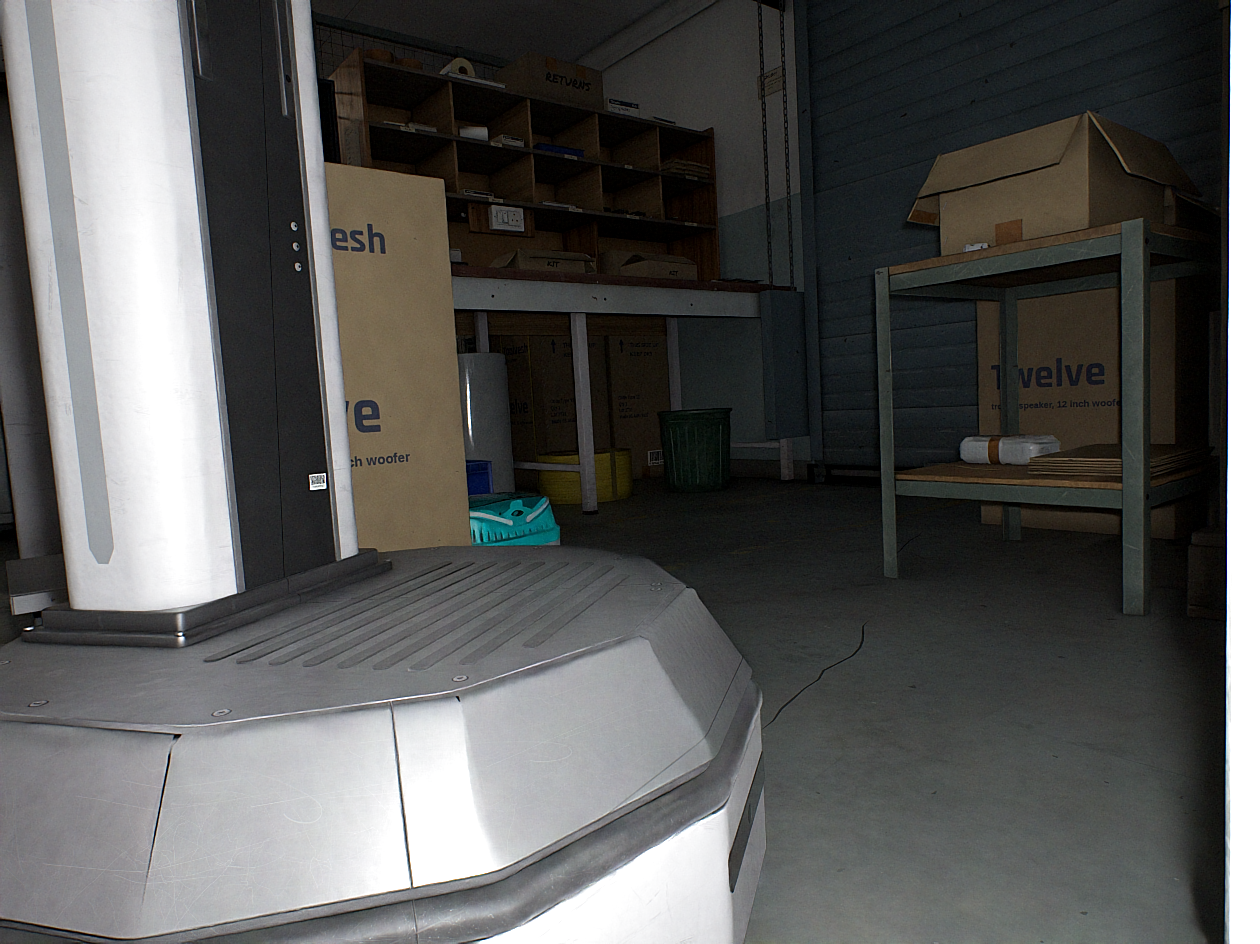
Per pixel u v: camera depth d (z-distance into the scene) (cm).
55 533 208.0
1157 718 90.3
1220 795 73.3
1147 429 126.8
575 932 37.1
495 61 417.4
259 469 56.7
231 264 54.8
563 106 320.1
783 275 353.7
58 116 48.6
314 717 36.4
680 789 42.9
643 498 322.5
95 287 49.1
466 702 37.7
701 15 376.4
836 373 329.5
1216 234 195.5
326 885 33.2
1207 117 224.7
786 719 96.0
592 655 43.3
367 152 271.2
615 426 393.9
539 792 37.4
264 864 33.2
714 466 330.5
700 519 258.0
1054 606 136.9
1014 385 192.2
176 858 32.8
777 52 344.2
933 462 298.1
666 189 376.1
